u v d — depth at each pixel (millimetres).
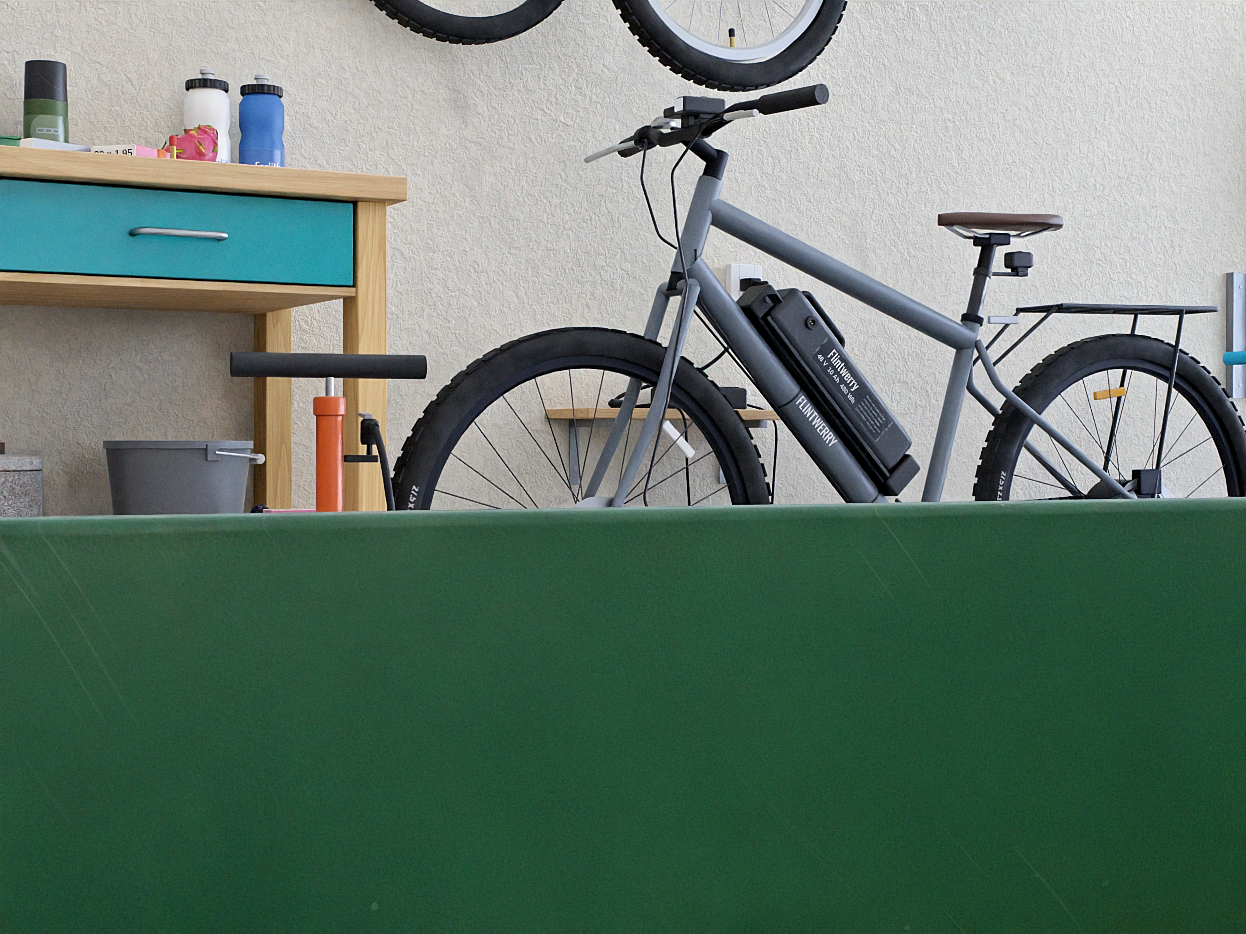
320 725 360
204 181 2599
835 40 3738
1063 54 4022
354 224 2752
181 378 3112
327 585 361
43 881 336
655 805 396
